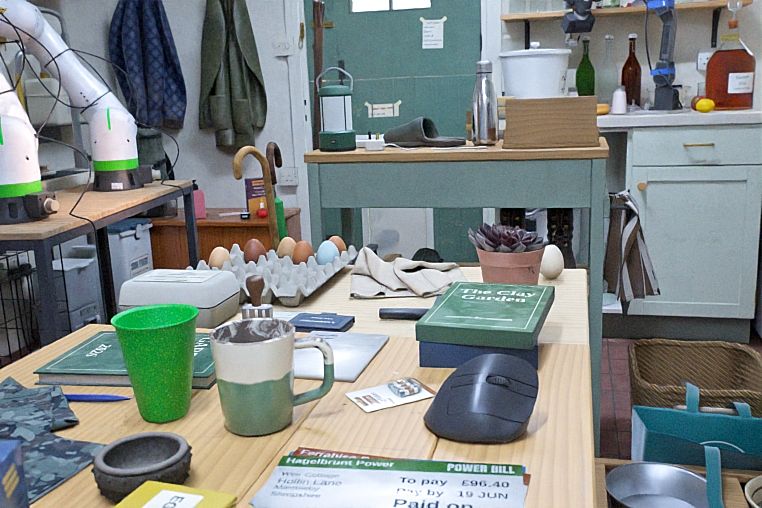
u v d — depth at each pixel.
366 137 2.287
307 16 3.735
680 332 3.136
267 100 3.875
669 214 2.988
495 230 1.173
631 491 1.657
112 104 2.572
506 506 0.598
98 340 0.998
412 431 0.739
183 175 4.076
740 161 2.881
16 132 1.862
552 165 2.010
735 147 2.875
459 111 3.660
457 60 3.612
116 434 0.760
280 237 2.396
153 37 3.819
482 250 1.163
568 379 0.850
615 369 2.866
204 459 0.701
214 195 4.058
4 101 2.010
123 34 3.815
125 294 1.146
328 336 1.004
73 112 2.963
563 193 2.019
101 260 2.732
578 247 3.414
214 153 4.006
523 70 3.045
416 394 0.820
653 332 3.162
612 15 3.351
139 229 3.544
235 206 4.043
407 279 1.285
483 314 0.923
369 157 2.113
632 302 3.087
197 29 3.881
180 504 0.569
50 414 0.797
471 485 0.630
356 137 2.304
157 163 3.766
